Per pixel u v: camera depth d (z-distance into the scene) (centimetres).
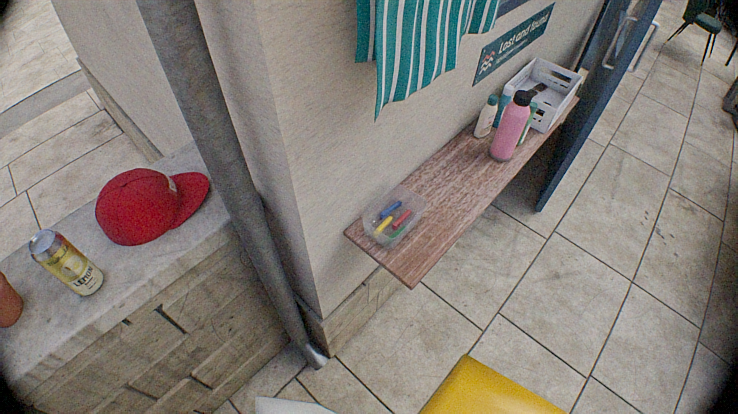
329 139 67.8
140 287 69.8
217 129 55.2
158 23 40.6
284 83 51.8
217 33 52.6
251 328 122.9
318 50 53.1
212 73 49.8
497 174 109.7
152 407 102.0
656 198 217.2
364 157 81.9
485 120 114.3
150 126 153.8
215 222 79.5
